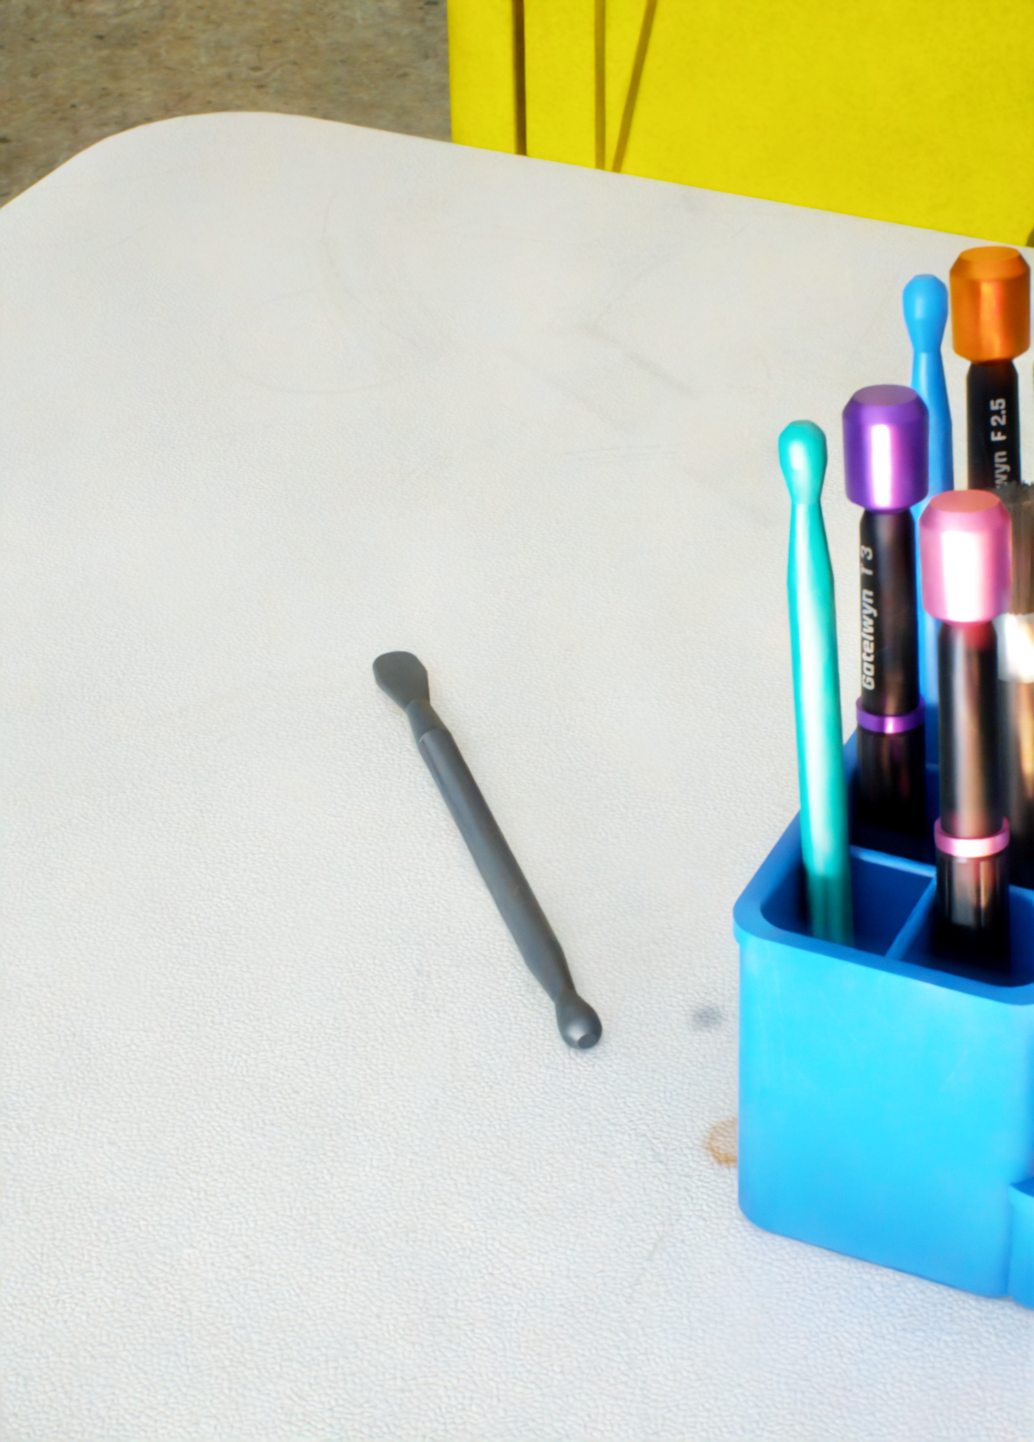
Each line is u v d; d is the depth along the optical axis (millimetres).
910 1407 555
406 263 924
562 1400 559
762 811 699
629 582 778
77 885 687
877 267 910
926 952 560
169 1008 651
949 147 1995
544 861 687
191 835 700
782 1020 558
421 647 758
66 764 724
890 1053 551
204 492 821
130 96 2558
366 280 916
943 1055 546
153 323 899
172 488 823
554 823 698
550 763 717
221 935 670
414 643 759
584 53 2019
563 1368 566
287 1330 576
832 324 883
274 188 968
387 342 884
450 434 841
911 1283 580
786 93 2018
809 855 565
